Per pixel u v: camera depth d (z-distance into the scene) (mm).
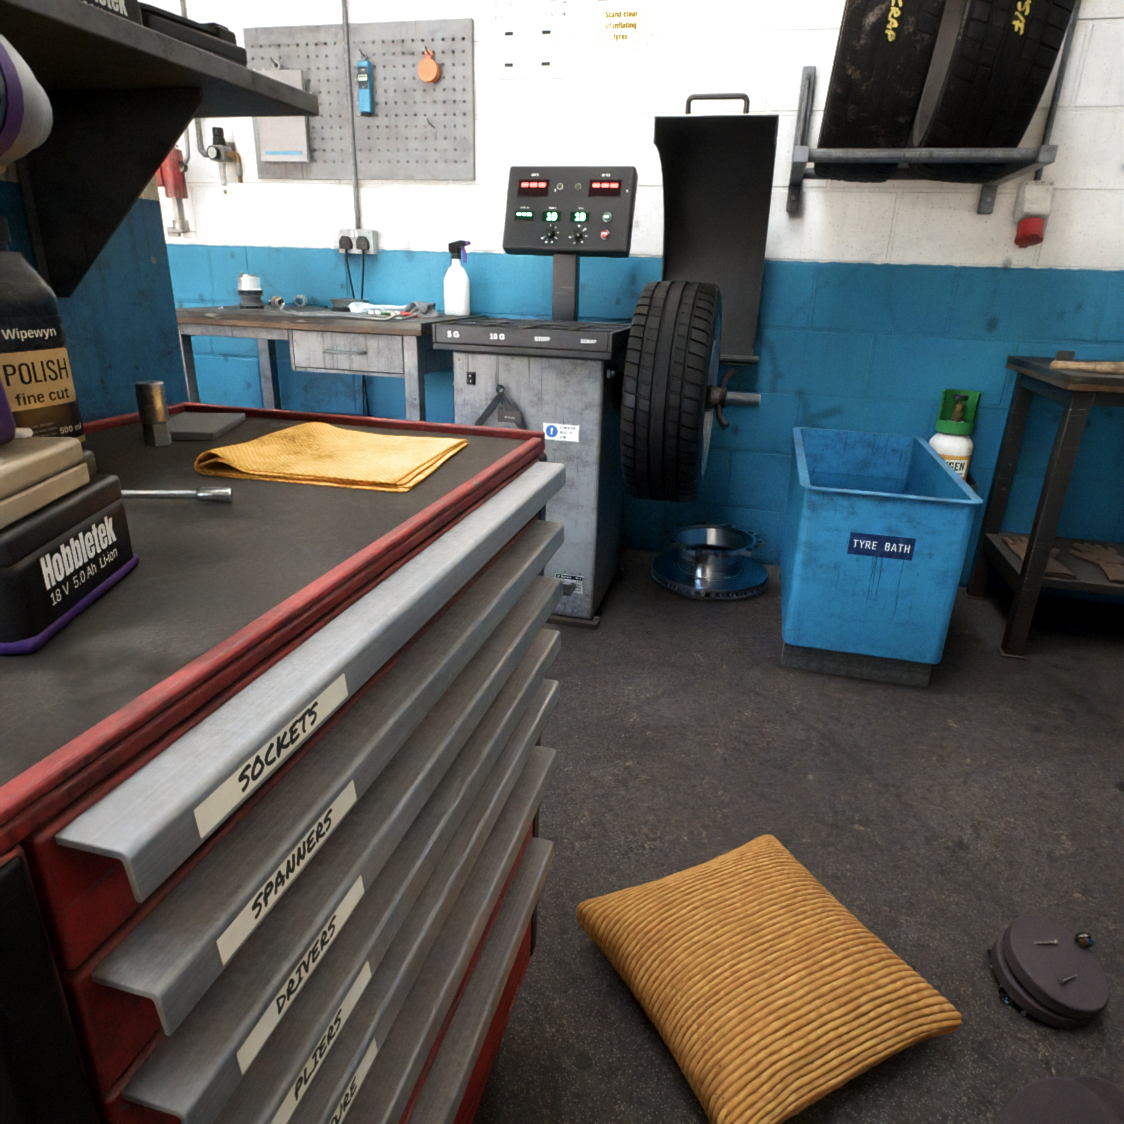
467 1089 820
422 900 574
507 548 735
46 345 624
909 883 1435
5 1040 253
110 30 525
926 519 1927
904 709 2023
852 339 2667
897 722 1962
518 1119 1014
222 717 333
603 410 2213
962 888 1428
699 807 1622
